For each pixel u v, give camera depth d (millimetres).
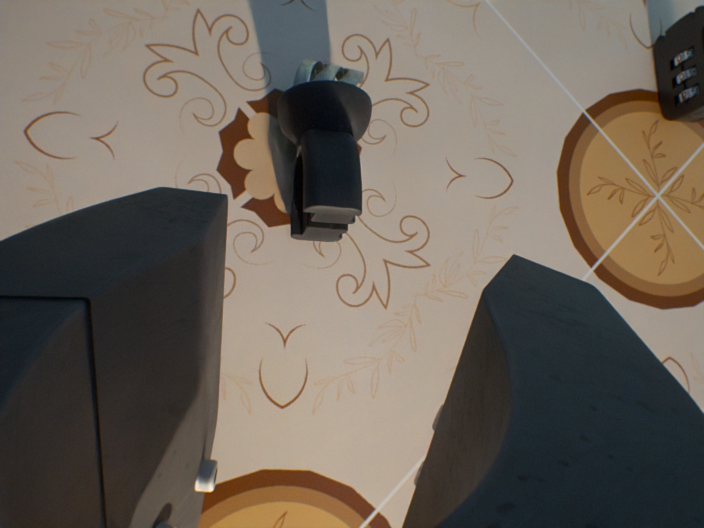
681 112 270
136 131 223
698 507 52
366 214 240
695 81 263
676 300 268
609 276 262
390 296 236
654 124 281
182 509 110
